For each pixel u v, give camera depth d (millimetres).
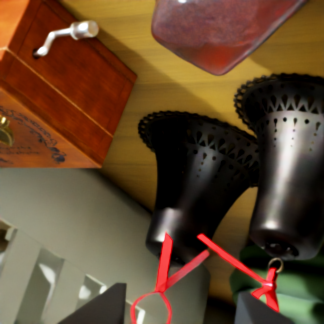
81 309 112
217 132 324
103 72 297
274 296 274
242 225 414
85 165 299
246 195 378
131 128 355
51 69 280
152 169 388
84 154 290
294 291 397
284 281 396
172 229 323
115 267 405
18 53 270
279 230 270
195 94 308
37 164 315
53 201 376
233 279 425
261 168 286
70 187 385
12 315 354
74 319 108
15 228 360
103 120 297
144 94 322
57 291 375
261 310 119
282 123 280
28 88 272
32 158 311
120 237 409
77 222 387
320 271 397
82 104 290
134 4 268
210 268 496
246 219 405
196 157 327
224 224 421
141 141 363
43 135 287
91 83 293
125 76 306
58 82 282
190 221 324
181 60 290
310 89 274
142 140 362
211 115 319
